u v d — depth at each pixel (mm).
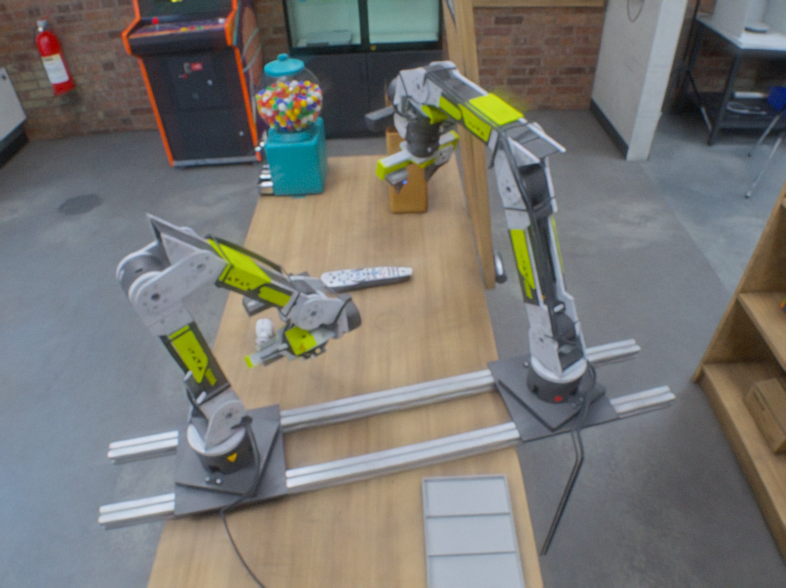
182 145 3541
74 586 1666
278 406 1006
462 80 897
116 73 3915
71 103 4054
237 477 883
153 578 811
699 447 1964
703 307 2511
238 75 3246
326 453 971
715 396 2066
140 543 1777
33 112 4084
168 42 2999
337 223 1500
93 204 3420
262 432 947
